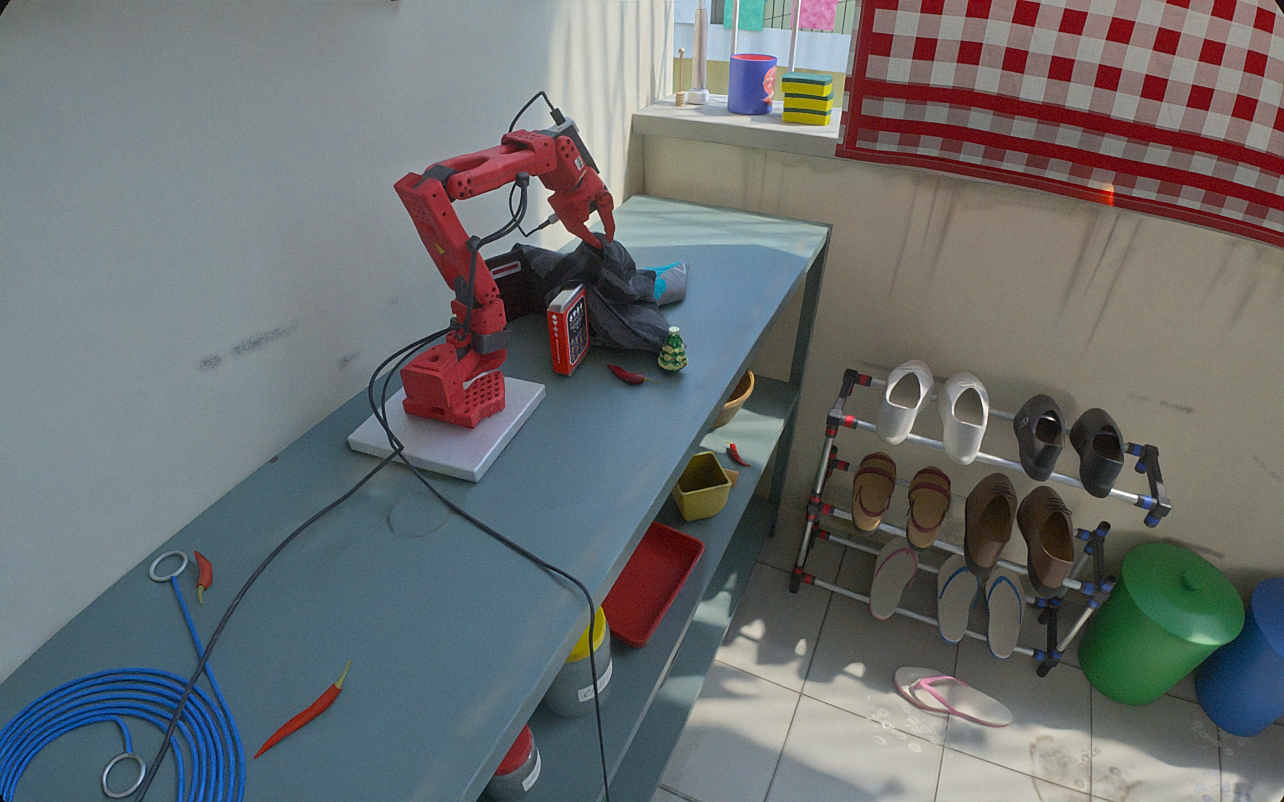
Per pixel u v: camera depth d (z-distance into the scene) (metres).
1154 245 1.001
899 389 1.235
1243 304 0.977
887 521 1.597
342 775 0.407
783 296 0.942
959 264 1.174
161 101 0.482
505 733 0.437
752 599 1.513
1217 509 1.190
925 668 1.345
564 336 0.735
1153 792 1.103
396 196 0.757
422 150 0.773
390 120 0.714
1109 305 1.089
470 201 0.881
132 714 0.428
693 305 0.921
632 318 0.823
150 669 0.458
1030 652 1.309
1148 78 0.722
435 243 0.614
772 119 1.193
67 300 0.458
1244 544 1.199
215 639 0.481
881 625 1.451
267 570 0.544
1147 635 1.138
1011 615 1.370
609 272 0.792
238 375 0.626
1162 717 1.228
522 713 0.455
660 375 0.780
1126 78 0.735
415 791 0.401
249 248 0.600
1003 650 1.301
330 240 0.687
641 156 1.324
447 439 0.658
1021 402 1.268
